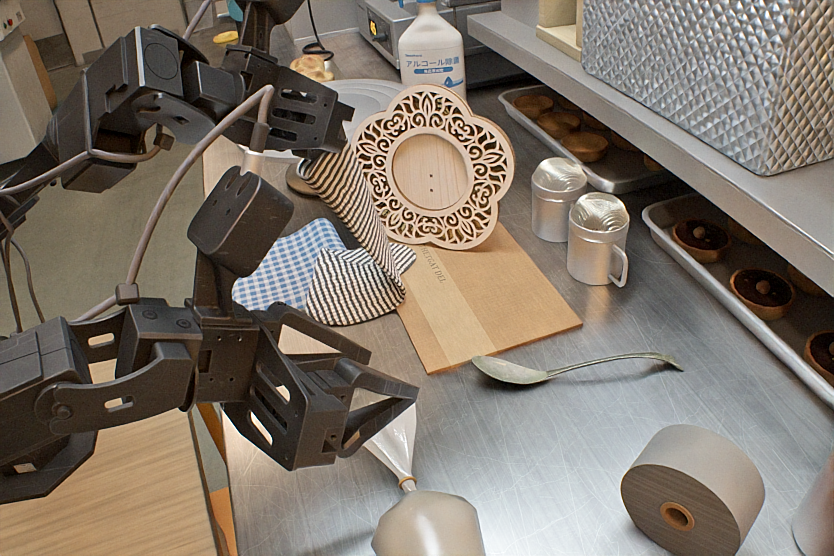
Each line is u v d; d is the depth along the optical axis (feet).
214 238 0.969
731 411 1.687
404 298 2.214
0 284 7.663
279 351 1.027
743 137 1.745
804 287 2.024
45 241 8.449
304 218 2.735
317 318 2.154
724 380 1.782
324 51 4.705
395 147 2.297
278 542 1.504
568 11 2.854
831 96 1.630
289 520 1.554
